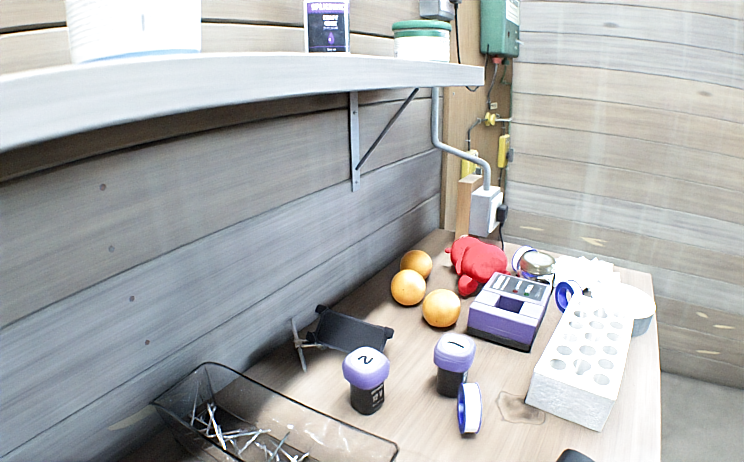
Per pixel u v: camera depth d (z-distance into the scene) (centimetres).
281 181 60.1
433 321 68.2
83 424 37.0
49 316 33.0
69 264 34.5
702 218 134.7
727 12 102.3
